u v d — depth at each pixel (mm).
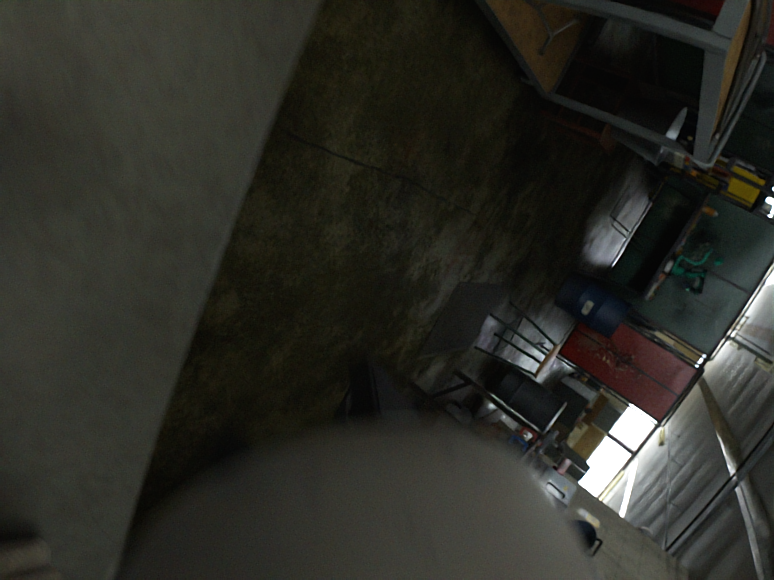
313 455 51
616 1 2157
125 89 120
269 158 1235
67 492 184
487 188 2302
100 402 173
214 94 140
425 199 1931
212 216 165
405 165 1698
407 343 2656
